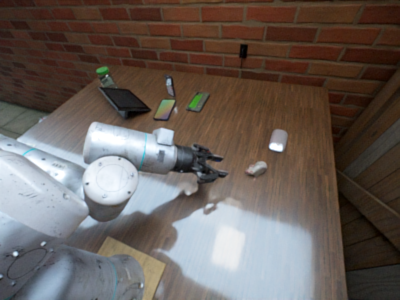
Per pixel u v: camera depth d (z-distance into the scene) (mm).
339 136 1121
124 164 361
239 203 551
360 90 886
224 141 716
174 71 1122
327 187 556
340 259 439
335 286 408
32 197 158
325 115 754
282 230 492
